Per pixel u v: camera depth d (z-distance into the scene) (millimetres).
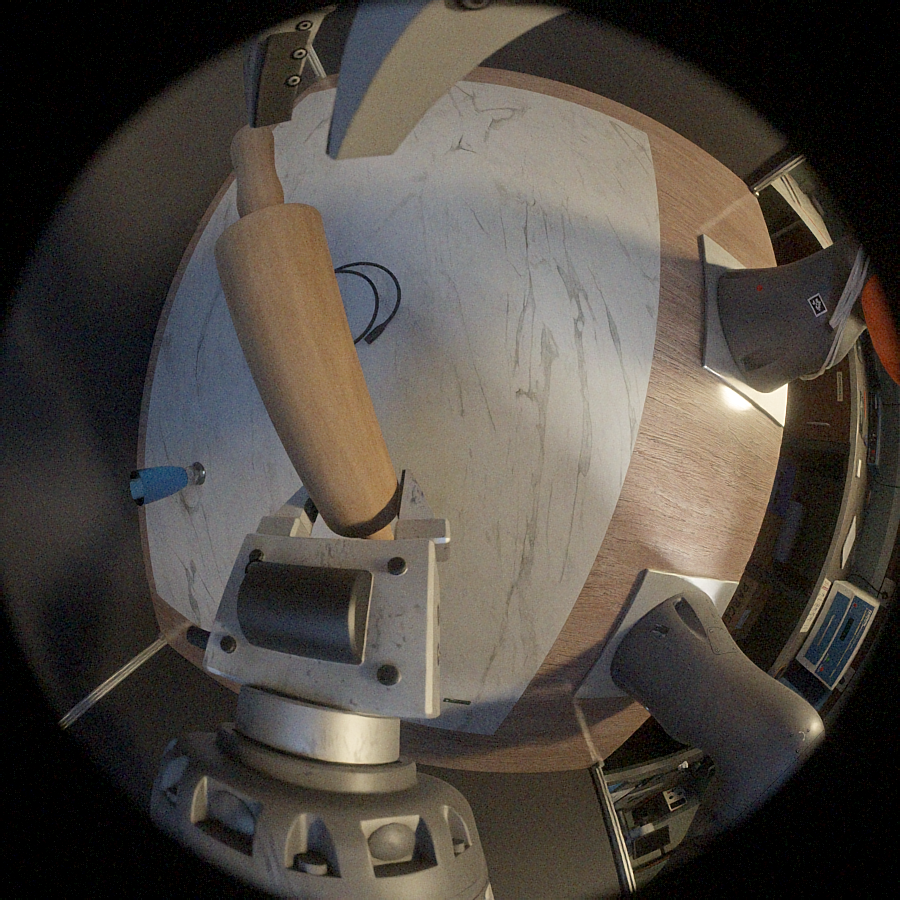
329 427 100
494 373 361
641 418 357
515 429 368
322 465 107
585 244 329
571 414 362
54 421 173
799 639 356
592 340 348
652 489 367
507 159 313
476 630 405
